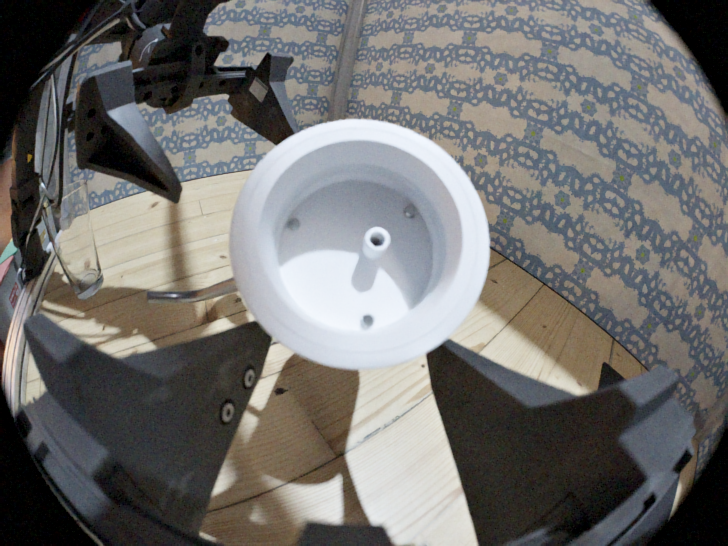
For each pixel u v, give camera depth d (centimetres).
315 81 64.5
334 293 9.2
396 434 19.0
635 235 26.6
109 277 24.9
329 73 65.2
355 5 49.6
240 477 13.3
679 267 19.7
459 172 7.6
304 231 9.4
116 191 43.3
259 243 6.7
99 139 6.7
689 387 15.6
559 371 26.1
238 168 66.4
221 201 49.2
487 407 5.5
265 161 7.0
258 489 12.9
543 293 40.5
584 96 26.0
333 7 49.6
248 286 6.4
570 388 23.9
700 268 15.4
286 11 43.8
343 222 9.6
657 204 21.7
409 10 43.0
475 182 49.4
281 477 14.3
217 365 5.6
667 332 22.4
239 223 6.6
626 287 29.6
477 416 5.8
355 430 18.8
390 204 9.9
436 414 20.9
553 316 35.4
